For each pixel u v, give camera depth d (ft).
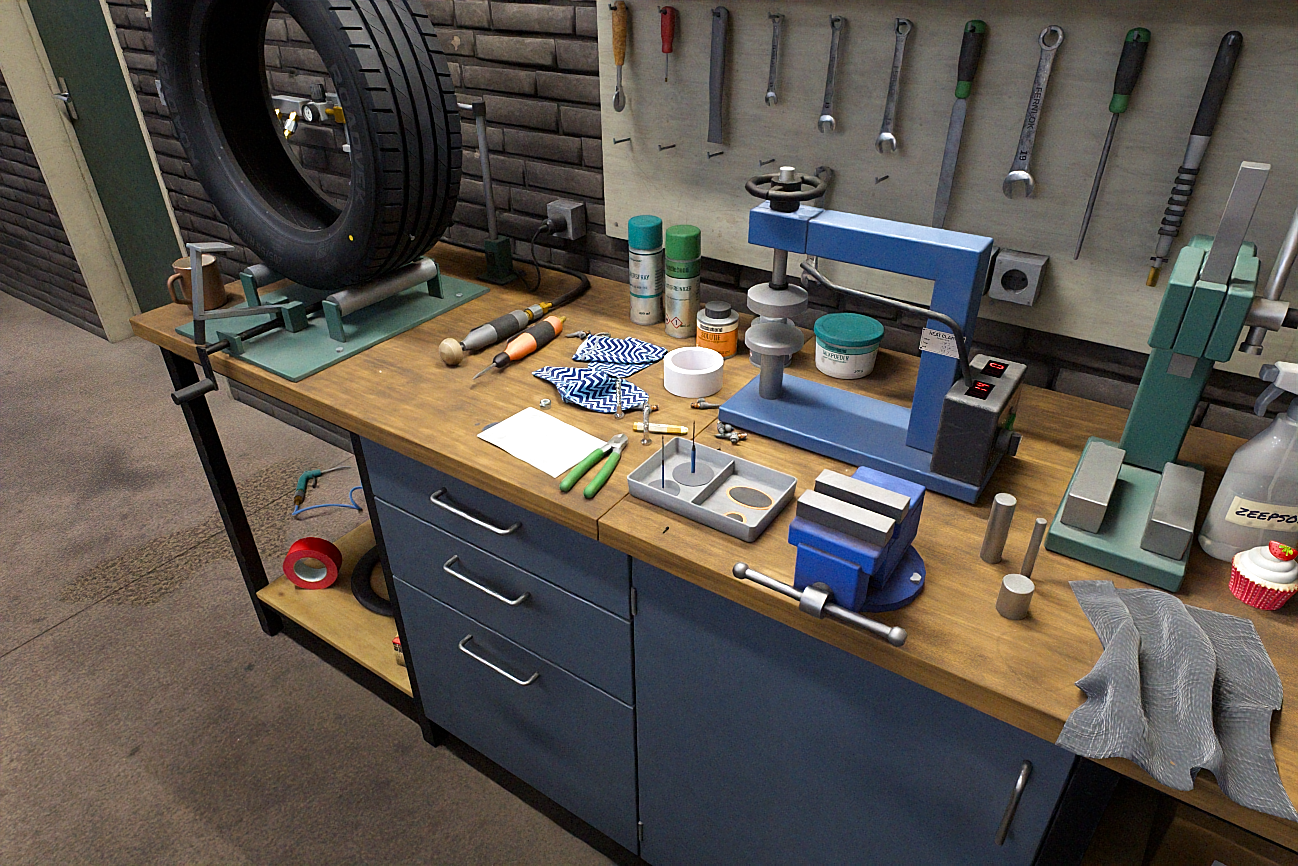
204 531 8.309
